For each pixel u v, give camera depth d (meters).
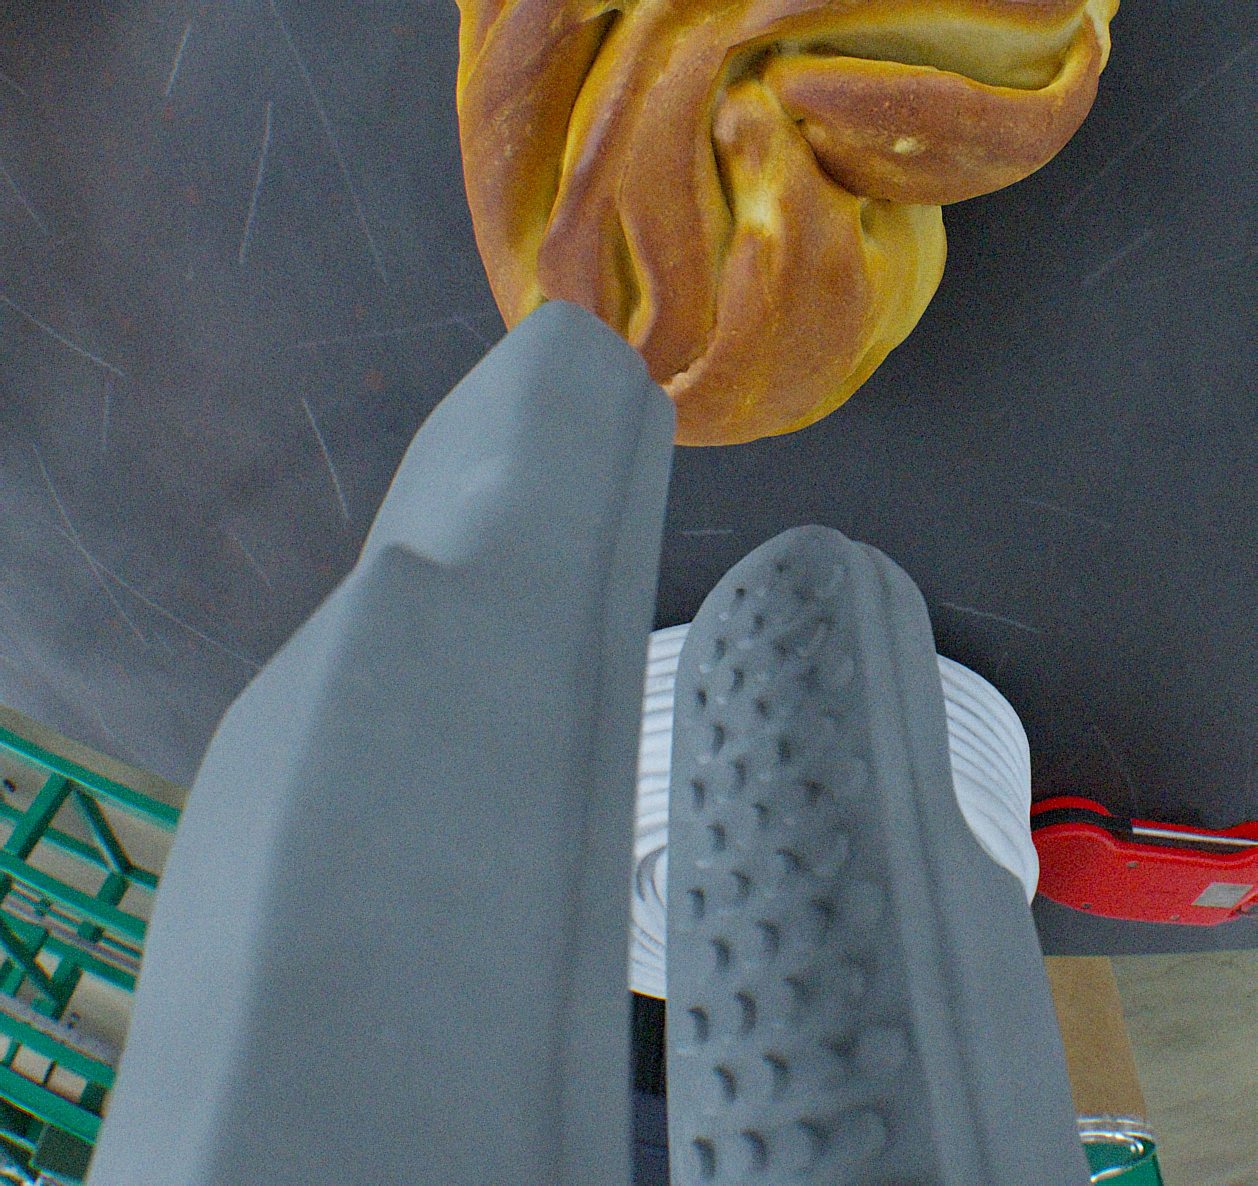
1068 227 0.211
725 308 0.158
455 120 0.181
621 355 0.052
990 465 0.238
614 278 0.155
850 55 0.156
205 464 0.210
